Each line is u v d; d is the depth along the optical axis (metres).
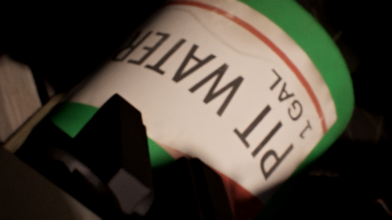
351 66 0.643
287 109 0.601
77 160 0.130
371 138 0.681
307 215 0.802
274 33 0.609
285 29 0.614
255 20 0.611
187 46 0.598
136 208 0.135
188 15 0.618
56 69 1.616
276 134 0.596
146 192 0.133
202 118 0.573
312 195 0.777
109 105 0.166
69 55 1.629
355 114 0.674
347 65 0.644
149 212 0.165
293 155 0.609
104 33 0.808
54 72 1.615
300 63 0.610
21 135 1.579
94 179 0.130
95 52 1.689
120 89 0.583
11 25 1.478
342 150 0.711
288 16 0.618
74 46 1.630
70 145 0.154
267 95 0.594
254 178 0.586
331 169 0.736
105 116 0.162
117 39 0.801
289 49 0.609
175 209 0.156
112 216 0.122
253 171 0.585
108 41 0.812
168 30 0.612
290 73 0.605
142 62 0.596
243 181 0.580
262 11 0.616
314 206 0.786
